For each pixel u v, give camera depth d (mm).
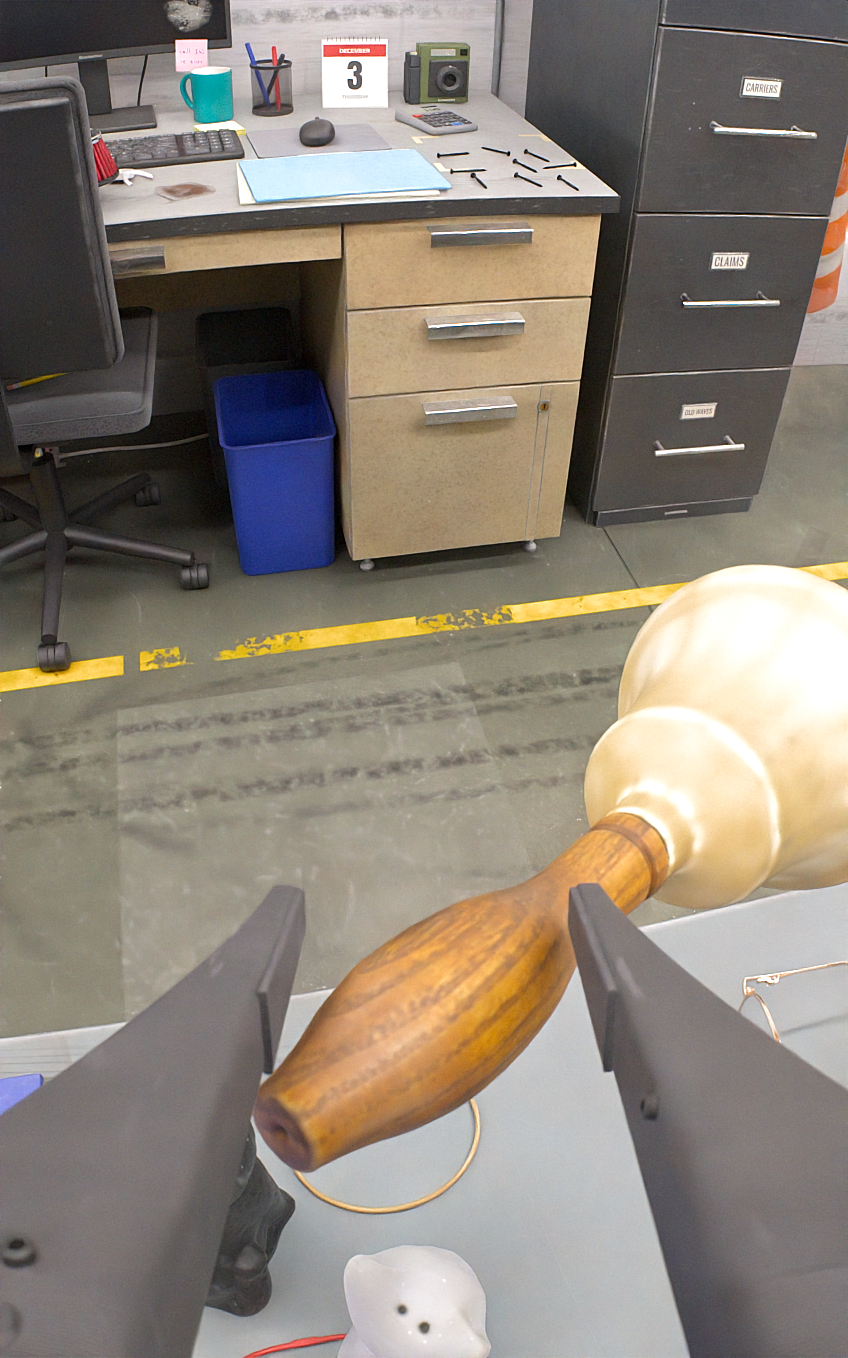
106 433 1494
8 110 1069
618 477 1993
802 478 2257
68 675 1698
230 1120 93
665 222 1628
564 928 151
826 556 2034
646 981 112
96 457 2218
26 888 1375
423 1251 216
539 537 1921
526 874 1434
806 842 196
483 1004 131
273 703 1669
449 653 1774
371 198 1388
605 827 178
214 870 1418
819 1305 59
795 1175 74
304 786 1540
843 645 206
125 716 1633
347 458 1719
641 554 2010
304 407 1975
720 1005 105
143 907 1365
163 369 2286
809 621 210
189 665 1728
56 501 1767
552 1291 295
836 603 209
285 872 1421
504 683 1723
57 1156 77
